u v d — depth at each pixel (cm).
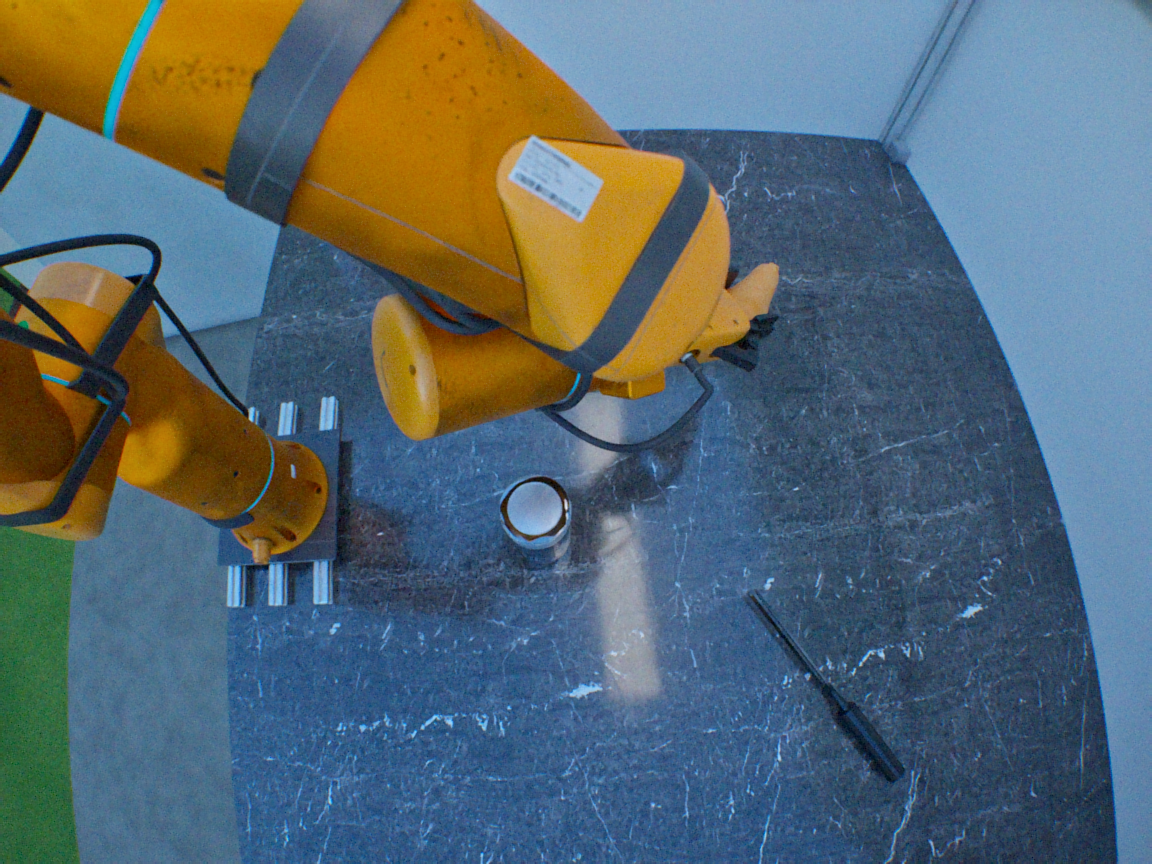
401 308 30.2
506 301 20.1
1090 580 62.7
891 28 73.3
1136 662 52.6
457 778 56.8
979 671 60.9
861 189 92.7
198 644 136.5
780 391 75.8
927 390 76.5
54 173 97.5
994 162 72.4
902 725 58.8
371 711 59.3
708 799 56.2
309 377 75.6
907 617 64.0
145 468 39.3
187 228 131.5
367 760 57.1
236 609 63.1
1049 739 56.6
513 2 68.9
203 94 10.2
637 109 91.7
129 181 109.6
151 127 10.6
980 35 65.6
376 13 10.6
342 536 67.2
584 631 63.6
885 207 91.2
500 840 54.2
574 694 60.9
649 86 86.9
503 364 32.6
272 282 82.2
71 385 27.8
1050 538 67.7
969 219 82.2
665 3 71.1
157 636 136.4
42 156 91.5
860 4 69.5
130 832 112.6
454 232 16.6
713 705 60.4
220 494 48.0
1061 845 50.4
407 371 30.3
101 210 114.4
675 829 54.9
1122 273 52.6
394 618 63.6
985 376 77.9
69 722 123.2
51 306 27.7
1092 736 56.1
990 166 73.6
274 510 57.5
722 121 95.4
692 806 55.9
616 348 20.6
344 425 72.9
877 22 72.5
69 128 88.5
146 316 34.5
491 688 60.9
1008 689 59.7
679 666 62.2
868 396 75.8
